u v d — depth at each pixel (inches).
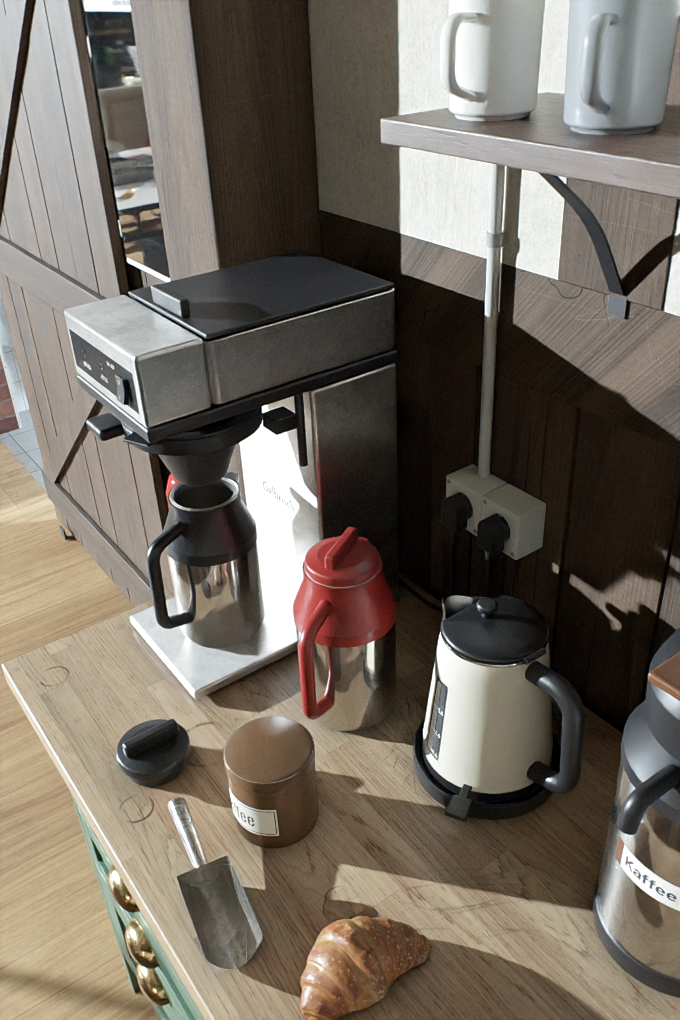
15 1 73.38
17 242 99.57
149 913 37.10
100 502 108.52
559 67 34.84
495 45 28.47
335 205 50.30
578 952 34.74
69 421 104.88
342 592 41.02
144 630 51.69
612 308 36.69
